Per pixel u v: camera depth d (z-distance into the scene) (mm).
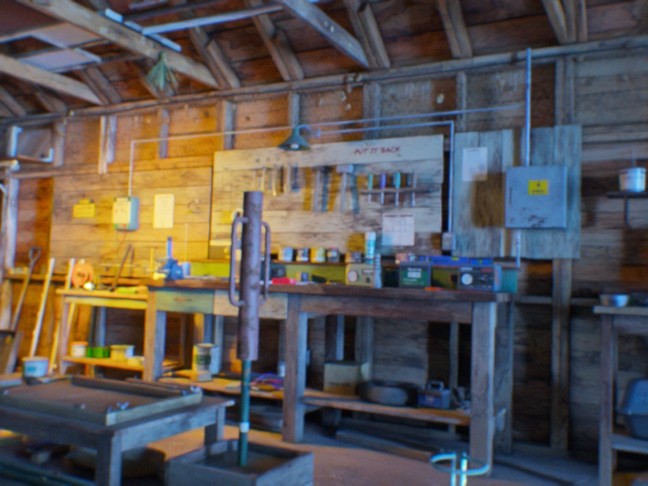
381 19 3954
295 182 4373
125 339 5152
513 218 3554
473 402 3121
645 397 2941
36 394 2619
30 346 5679
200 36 4415
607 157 3558
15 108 5789
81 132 5560
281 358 4354
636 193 3241
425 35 3955
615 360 3279
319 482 2909
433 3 3759
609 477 2835
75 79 5305
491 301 3080
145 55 4024
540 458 3440
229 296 2183
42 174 5628
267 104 4657
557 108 3615
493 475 3107
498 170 3729
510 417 3549
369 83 4163
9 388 2727
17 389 2711
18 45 5165
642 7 3412
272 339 4507
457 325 3804
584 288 3567
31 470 2478
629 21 3497
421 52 4066
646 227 3443
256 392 3741
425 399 3471
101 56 4985
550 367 3624
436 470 3156
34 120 5722
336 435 3664
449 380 3803
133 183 5080
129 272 5035
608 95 3578
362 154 4149
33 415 2251
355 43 3933
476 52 3927
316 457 3309
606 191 3548
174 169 4890
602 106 3589
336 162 4235
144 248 4978
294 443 3570
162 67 4112
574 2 3389
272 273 4230
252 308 2253
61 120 5560
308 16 3412
